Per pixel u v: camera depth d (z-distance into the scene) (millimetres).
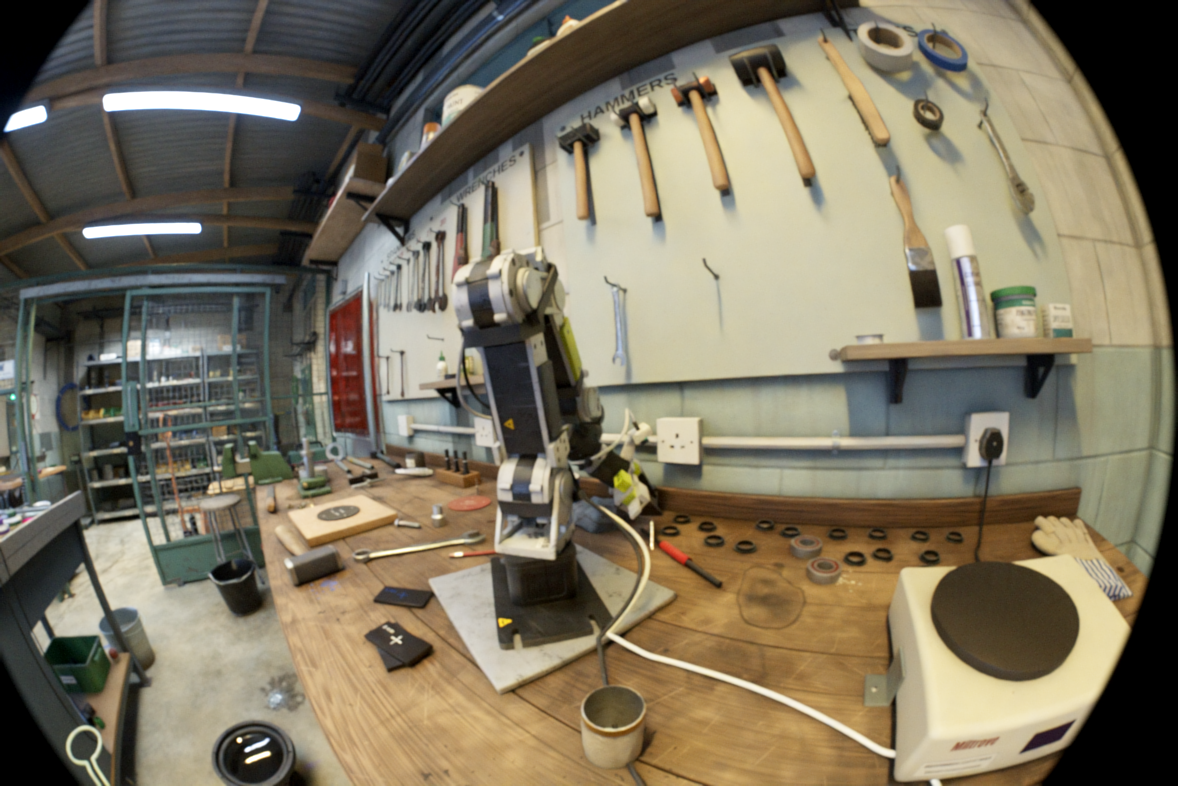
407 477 1123
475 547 580
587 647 299
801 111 403
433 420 1300
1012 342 189
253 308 3609
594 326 767
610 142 682
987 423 261
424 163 981
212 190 1633
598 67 623
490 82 1108
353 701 208
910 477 383
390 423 1598
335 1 719
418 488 979
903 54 181
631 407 746
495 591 402
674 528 588
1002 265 213
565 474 399
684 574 435
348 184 1319
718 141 526
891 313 382
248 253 2884
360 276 1830
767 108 444
